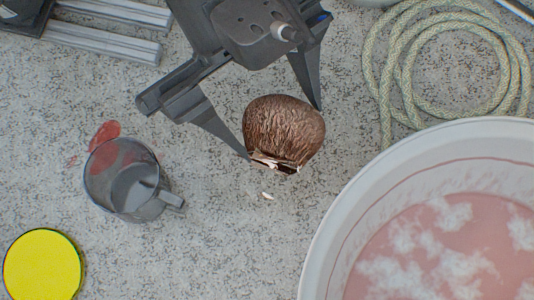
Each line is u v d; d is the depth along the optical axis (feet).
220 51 1.668
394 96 2.370
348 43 2.425
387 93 2.309
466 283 2.185
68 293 2.208
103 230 2.292
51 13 2.503
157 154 2.351
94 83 2.426
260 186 2.310
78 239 2.288
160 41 2.455
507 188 2.178
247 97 2.389
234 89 2.398
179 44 2.449
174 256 2.262
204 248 2.265
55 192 2.331
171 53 2.442
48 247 2.250
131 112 2.393
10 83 2.440
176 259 2.259
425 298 2.179
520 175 2.090
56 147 2.372
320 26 1.759
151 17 2.407
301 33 1.347
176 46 2.448
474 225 2.231
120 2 2.428
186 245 2.269
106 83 2.424
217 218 2.288
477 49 2.402
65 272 2.227
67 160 2.358
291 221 2.276
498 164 2.064
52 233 2.260
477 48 2.403
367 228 2.121
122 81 2.423
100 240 2.284
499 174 2.116
